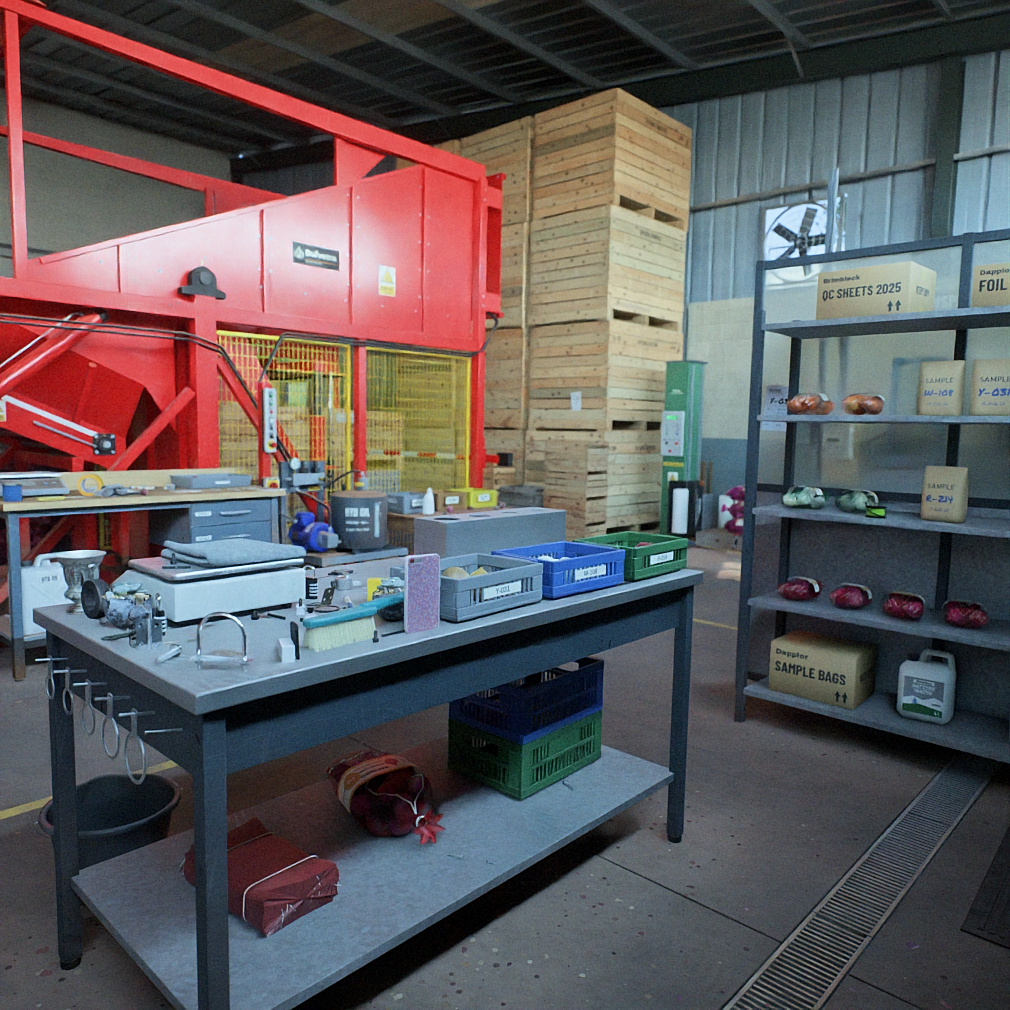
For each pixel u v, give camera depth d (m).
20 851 2.341
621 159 8.726
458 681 1.722
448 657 1.694
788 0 7.960
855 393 3.257
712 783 2.883
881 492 3.428
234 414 5.654
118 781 2.312
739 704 3.483
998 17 7.501
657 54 9.664
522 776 2.225
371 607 1.582
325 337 5.724
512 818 2.143
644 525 10.370
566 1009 1.748
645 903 2.145
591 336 9.001
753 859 2.376
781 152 9.225
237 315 5.249
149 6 9.832
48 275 4.486
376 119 13.301
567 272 9.132
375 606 1.594
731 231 9.708
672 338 9.798
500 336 9.927
